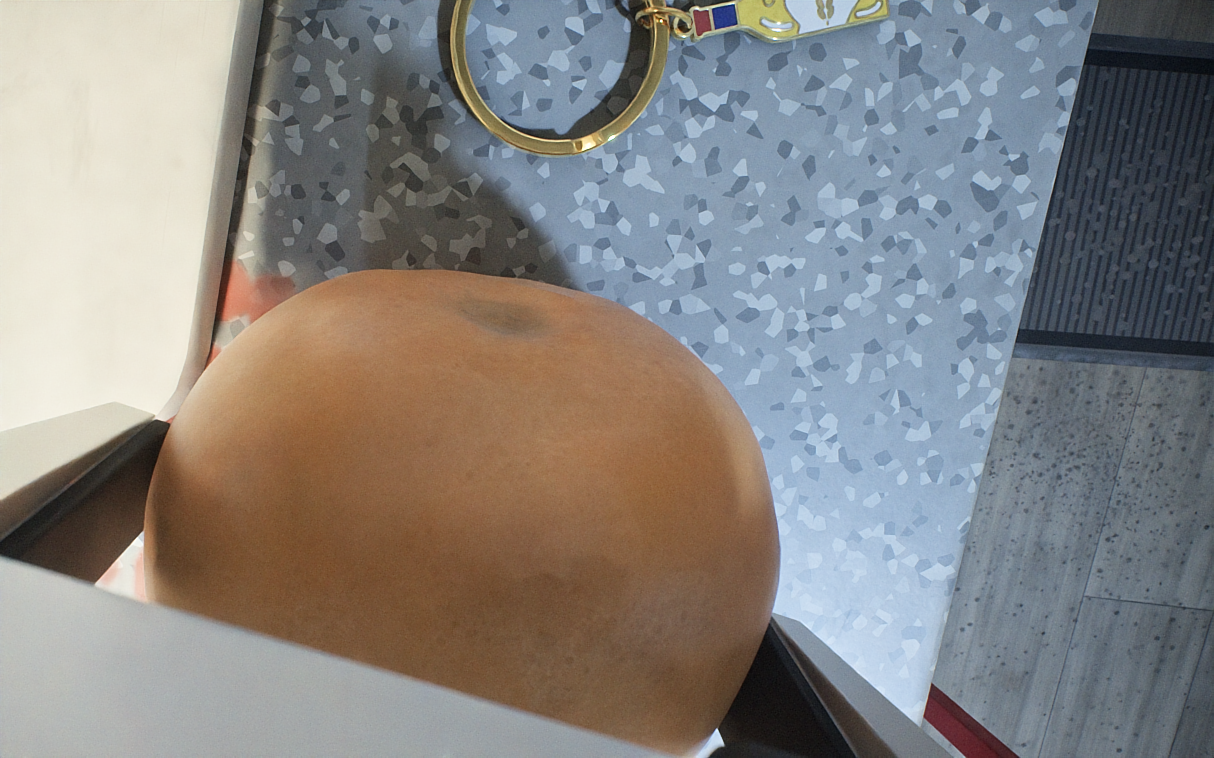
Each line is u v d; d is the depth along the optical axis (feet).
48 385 0.365
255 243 0.391
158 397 0.367
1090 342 3.401
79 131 0.346
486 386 0.221
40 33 0.338
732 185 0.390
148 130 0.346
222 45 0.340
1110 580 3.624
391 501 0.204
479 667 0.196
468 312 0.262
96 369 0.365
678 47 0.378
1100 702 3.734
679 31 0.365
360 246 0.392
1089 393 3.463
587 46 0.377
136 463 0.256
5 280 0.357
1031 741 3.765
